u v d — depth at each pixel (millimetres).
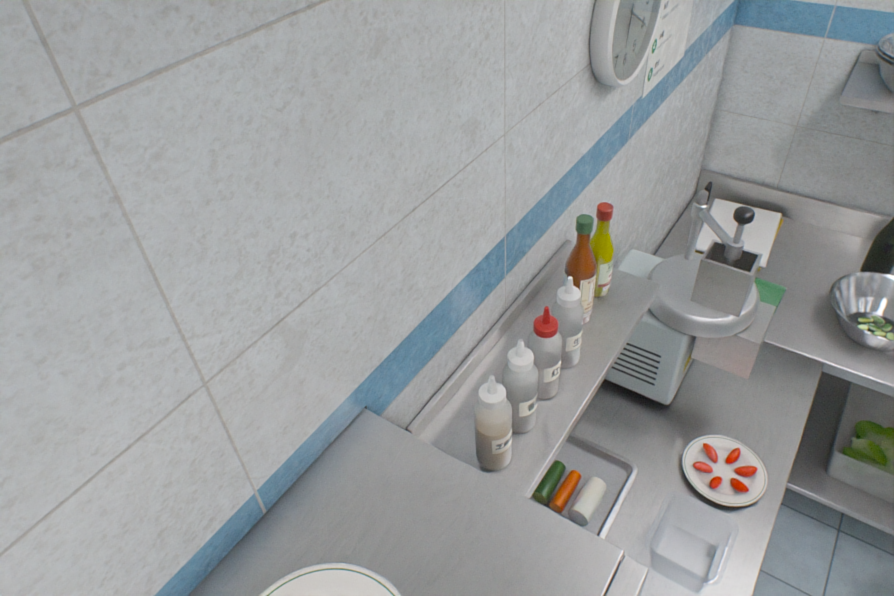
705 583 1399
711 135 2395
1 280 451
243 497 763
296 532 792
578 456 1655
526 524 786
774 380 1814
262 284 672
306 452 844
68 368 517
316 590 678
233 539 774
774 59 2127
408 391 1032
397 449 877
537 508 801
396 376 982
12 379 481
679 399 1780
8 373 477
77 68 447
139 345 567
